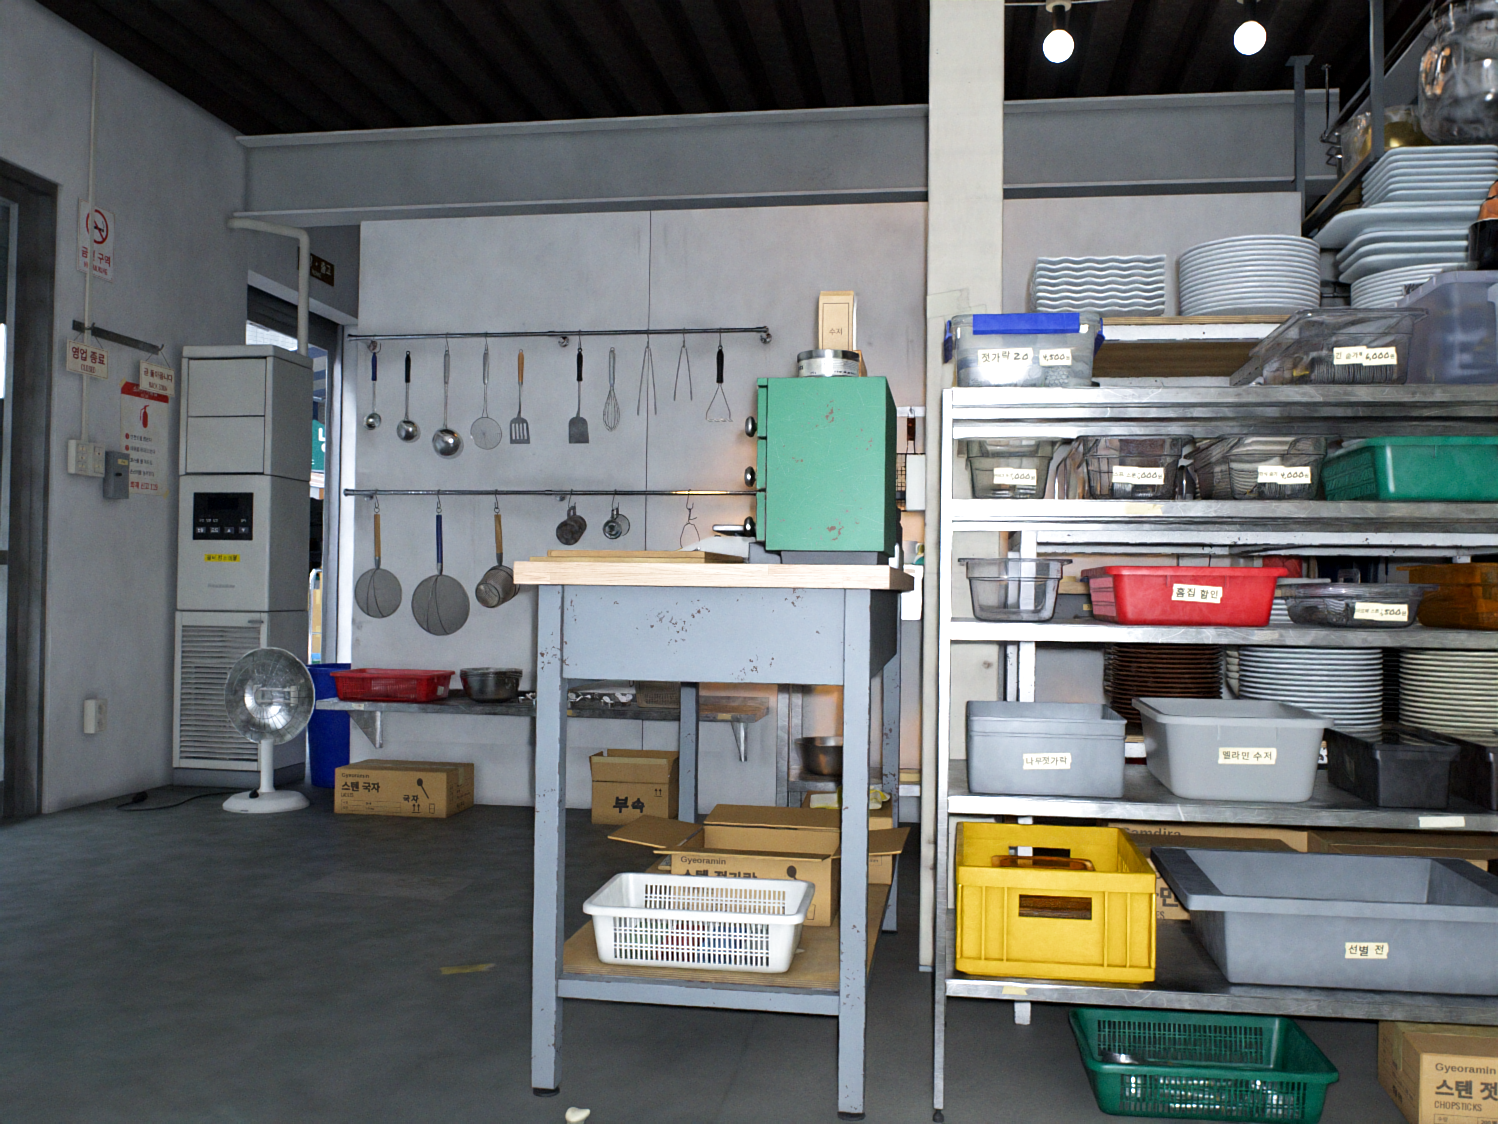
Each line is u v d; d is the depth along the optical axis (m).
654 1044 2.271
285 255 5.951
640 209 5.359
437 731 4.776
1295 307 2.375
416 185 5.483
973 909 1.969
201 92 5.025
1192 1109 1.958
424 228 4.822
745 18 4.438
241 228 5.579
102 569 4.693
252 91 5.019
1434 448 1.822
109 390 4.719
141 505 4.917
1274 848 2.486
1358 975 1.908
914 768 4.454
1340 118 4.440
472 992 2.546
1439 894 2.150
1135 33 4.502
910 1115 1.974
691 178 5.297
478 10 4.288
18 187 4.276
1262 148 4.948
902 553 2.629
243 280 5.602
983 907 1.960
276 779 5.099
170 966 2.677
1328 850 2.432
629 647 2.027
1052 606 4.012
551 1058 2.026
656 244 4.682
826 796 2.888
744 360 4.623
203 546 5.068
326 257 6.339
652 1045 2.265
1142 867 1.996
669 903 2.484
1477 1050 1.909
